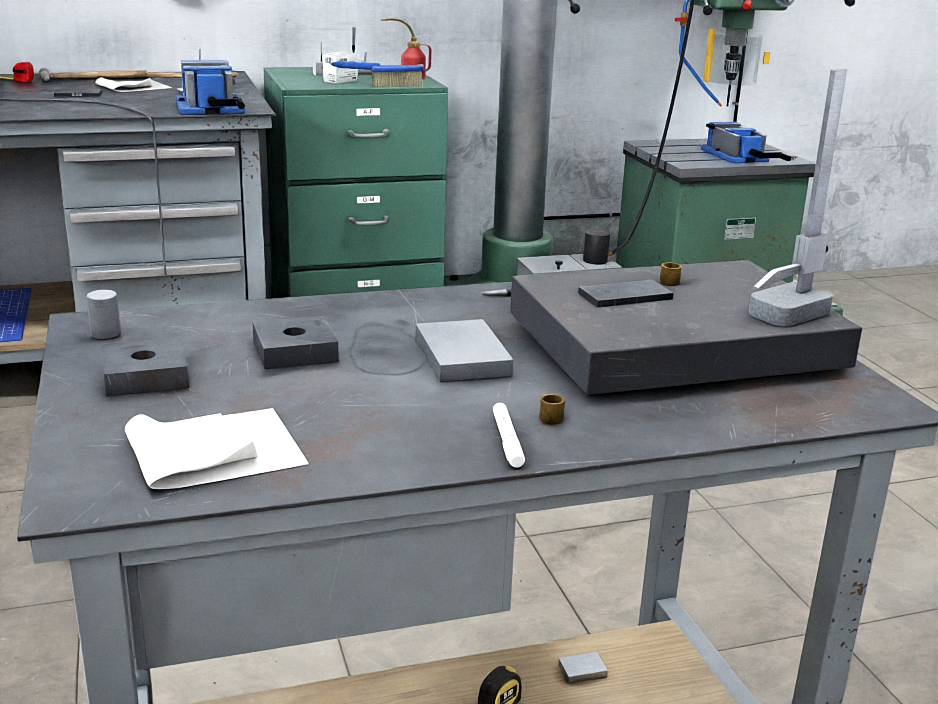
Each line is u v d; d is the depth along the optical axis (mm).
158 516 1078
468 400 1354
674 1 3829
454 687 1761
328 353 1442
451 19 3616
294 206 3215
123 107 2798
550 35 3338
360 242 3321
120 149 2745
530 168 3472
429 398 1355
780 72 4065
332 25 3507
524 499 1210
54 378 1370
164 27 3355
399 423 1288
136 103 2872
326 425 1276
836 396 1405
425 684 1766
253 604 1252
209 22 3390
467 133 3787
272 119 3357
